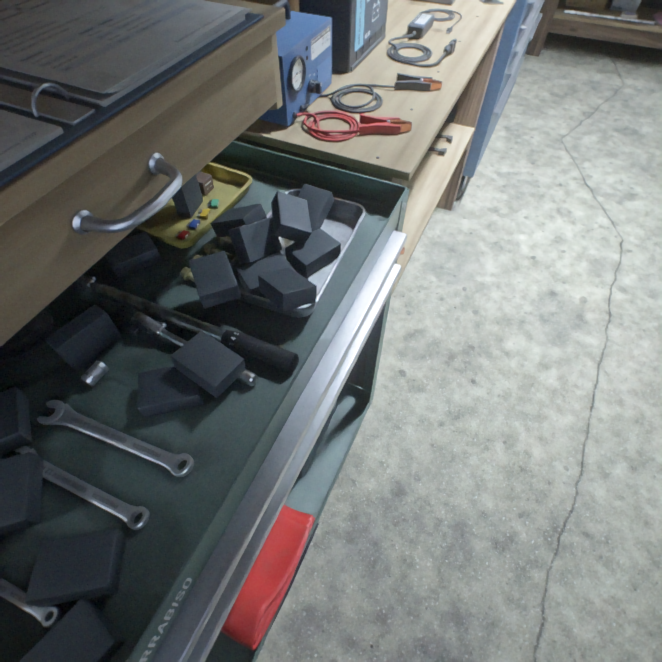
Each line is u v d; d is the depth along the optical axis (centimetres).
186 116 42.4
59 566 38.9
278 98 57.2
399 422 141.6
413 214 141.4
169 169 39.4
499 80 164.4
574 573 115.3
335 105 86.2
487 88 168.2
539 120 262.1
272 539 104.1
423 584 113.7
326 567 116.0
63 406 51.0
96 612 37.5
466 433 139.3
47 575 38.4
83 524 43.6
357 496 127.3
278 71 55.1
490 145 245.0
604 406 145.3
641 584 113.8
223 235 65.8
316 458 120.1
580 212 208.3
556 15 304.1
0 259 30.5
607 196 216.0
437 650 105.2
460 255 190.0
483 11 120.0
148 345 57.1
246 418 50.7
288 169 77.9
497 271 184.0
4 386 53.3
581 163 233.8
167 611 36.5
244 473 42.8
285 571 97.7
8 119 32.3
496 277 181.8
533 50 317.2
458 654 104.8
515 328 165.3
